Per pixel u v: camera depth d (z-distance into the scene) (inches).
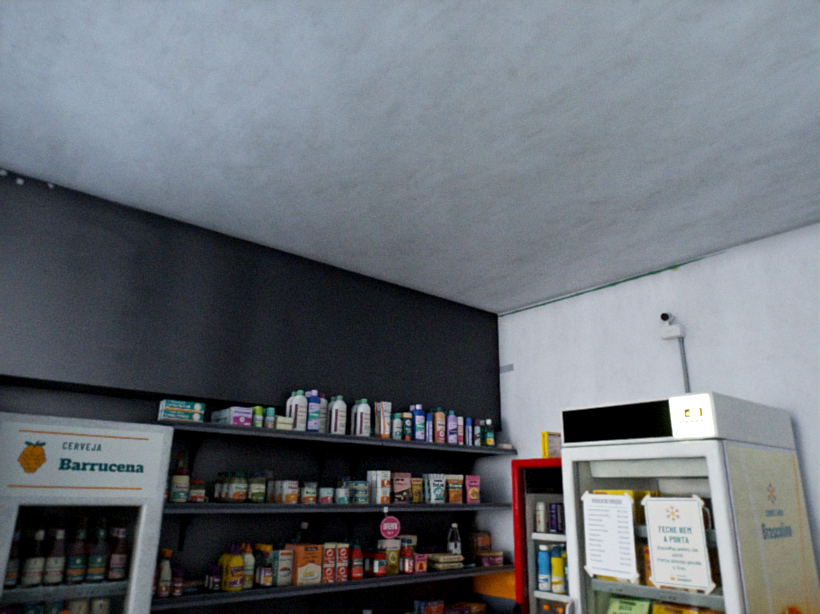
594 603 91.72
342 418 118.68
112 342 98.03
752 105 75.06
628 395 129.55
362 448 135.54
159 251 106.75
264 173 93.62
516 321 159.82
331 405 120.51
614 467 95.73
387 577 116.61
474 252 123.28
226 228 113.78
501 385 159.19
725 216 105.31
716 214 104.62
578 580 90.32
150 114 79.07
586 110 76.80
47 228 95.44
